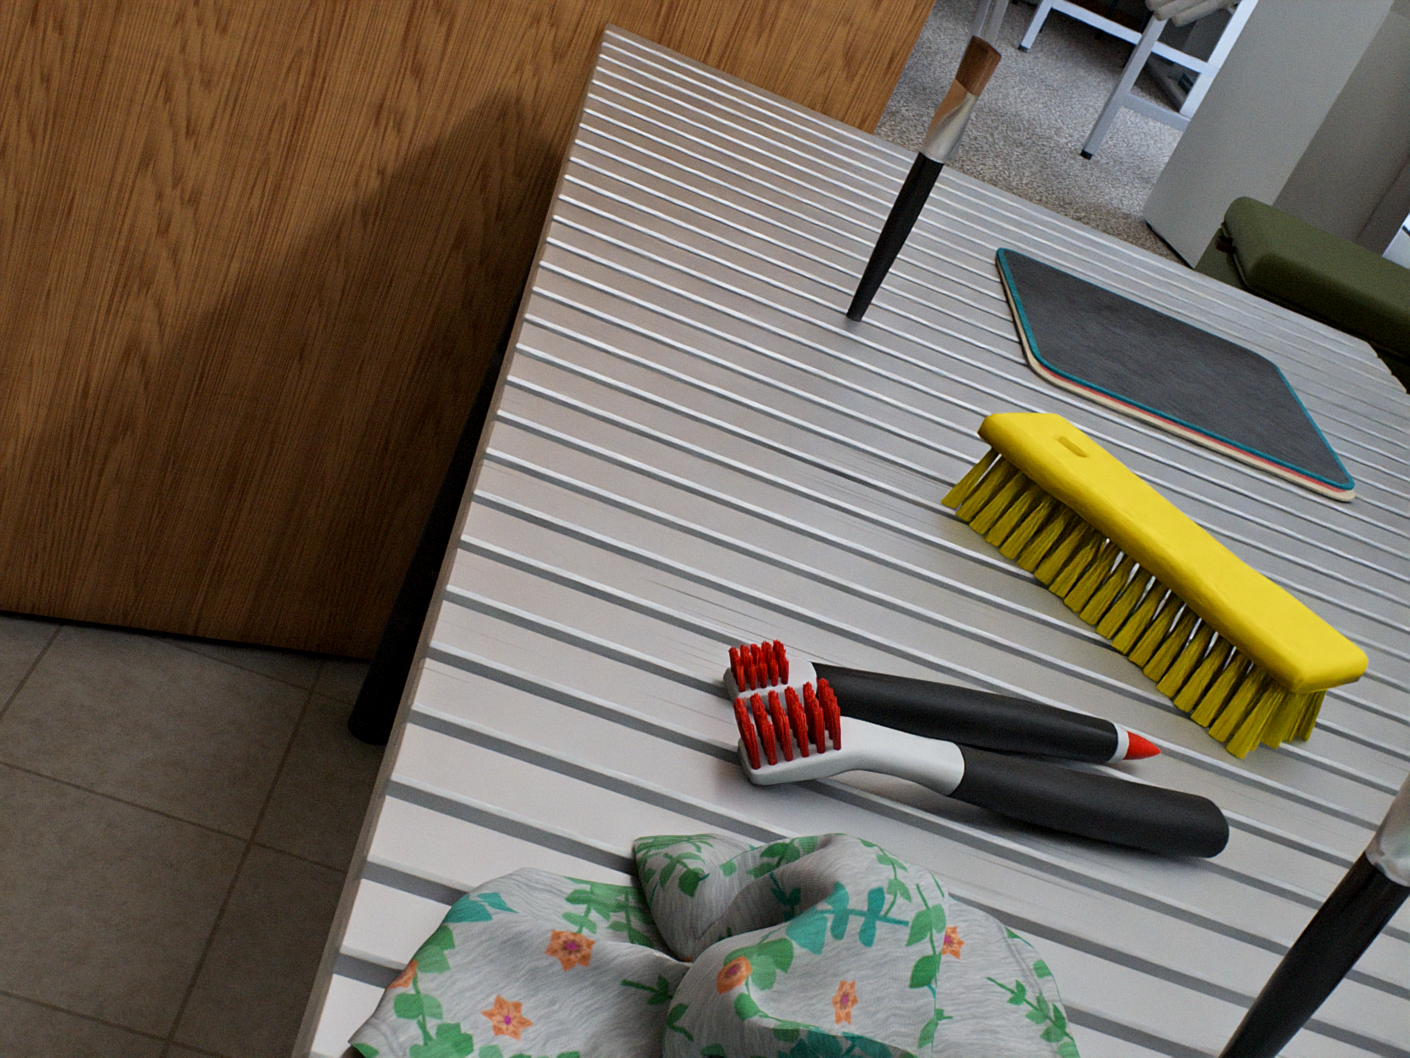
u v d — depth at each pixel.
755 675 0.628
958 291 1.170
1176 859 0.677
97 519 1.579
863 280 1.025
